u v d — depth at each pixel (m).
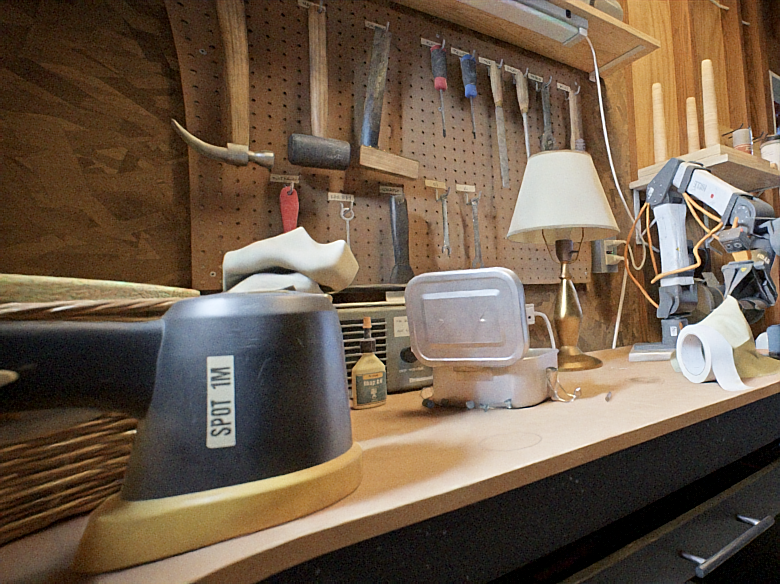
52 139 0.739
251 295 0.344
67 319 0.385
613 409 0.622
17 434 0.311
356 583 0.350
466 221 1.134
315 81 0.881
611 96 1.544
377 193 1.000
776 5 2.577
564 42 1.224
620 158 1.553
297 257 0.497
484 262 1.159
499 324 0.634
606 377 0.877
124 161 0.767
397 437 0.541
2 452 0.380
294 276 0.497
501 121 1.162
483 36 1.232
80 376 0.313
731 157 1.318
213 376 0.318
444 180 1.110
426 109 1.087
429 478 0.405
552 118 1.338
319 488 0.344
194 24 0.818
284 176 0.884
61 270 0.727
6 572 0.350
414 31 1.079
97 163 0.754
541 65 1.324
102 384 0.317
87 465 0.396
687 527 0.574
